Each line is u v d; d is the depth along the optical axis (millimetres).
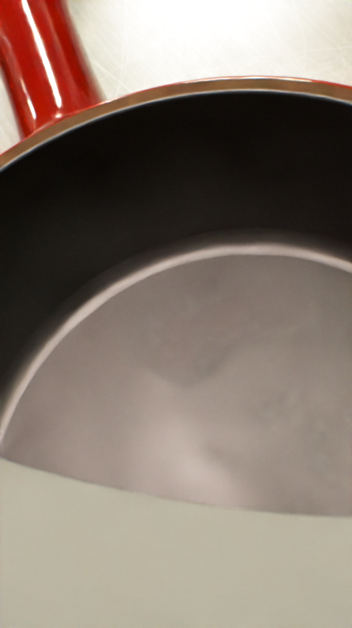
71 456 238
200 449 228
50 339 251
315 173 220
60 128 214
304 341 229
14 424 246
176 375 237
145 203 238
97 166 225
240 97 204
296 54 265
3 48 238
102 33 290
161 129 217
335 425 220
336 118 199
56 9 241
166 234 245
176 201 238
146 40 284
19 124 230
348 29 263
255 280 239
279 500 218
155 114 212
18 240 234
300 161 218
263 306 236
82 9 296
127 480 231
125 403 238
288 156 218
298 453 220
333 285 232
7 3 240
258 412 227
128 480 231
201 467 226
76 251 244
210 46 276
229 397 230
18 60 233
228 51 273
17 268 239
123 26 289
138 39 285
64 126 214
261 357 231
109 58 286
